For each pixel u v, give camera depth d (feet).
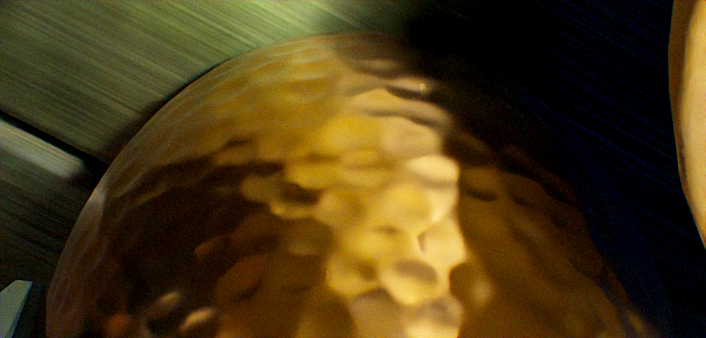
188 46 0.919
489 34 0.914
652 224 0.993
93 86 0.935
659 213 0.988
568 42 0.917
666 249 1.005
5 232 1.000
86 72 0.929
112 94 0.938
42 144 0.976
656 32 0.913
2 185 0.978
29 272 1.018
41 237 1.002
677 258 1.009
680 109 0.616
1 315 0.730
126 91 0.937
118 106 0.943
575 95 0.938
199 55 0.923
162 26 0.911
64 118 0.948
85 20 0.909
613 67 0.927
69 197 0.984
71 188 0.980
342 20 0.909
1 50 0.920
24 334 0.727
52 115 0.947
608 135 0.954
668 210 0.987
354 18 0.908
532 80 0.932
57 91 0.937
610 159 0.964
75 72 0.929
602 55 0.922
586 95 0.938
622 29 0.912
